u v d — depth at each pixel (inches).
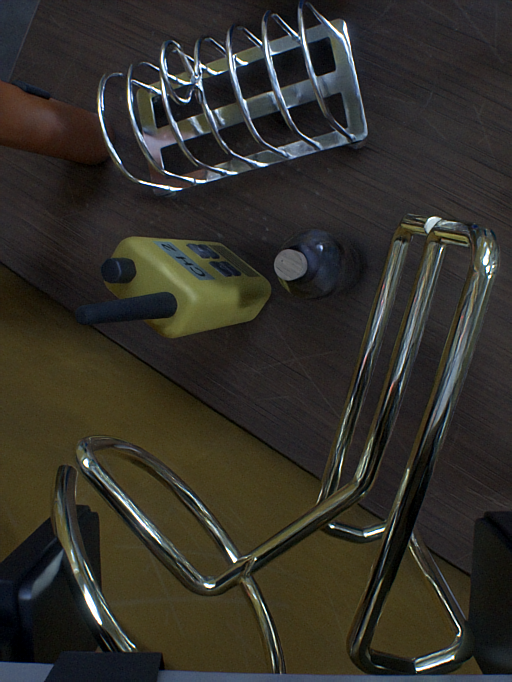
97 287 18.35
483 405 14.66
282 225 16.05
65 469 4.74
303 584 11.93
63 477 4.65
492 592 4.39
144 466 6.29
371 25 14.68
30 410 13.02
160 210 17.31
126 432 14.12
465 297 3.90
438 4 14.05
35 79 18.49
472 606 4.84
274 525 13.44
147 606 9.52
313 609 11.35
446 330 14.81
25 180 18.98
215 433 16.17
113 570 9.90
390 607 12.50
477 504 14.93
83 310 9.80
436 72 14.25
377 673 4.50
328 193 15.53
